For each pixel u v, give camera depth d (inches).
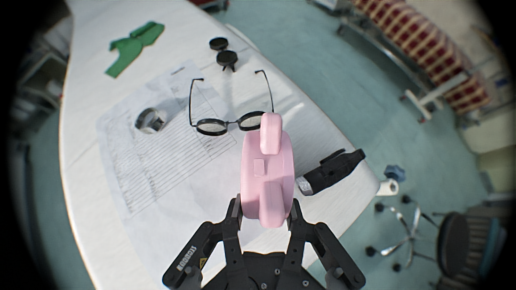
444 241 13.28
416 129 40.40
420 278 23.69
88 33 13.68
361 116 39.26
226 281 2.64
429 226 29.10
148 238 6.94
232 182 8.60
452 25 30.30
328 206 8.49
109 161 8.19
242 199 4.68
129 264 6.15
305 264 7.33
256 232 7.75
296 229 4.14
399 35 33.13
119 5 15.97
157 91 10.41
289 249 3.32
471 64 26.42
